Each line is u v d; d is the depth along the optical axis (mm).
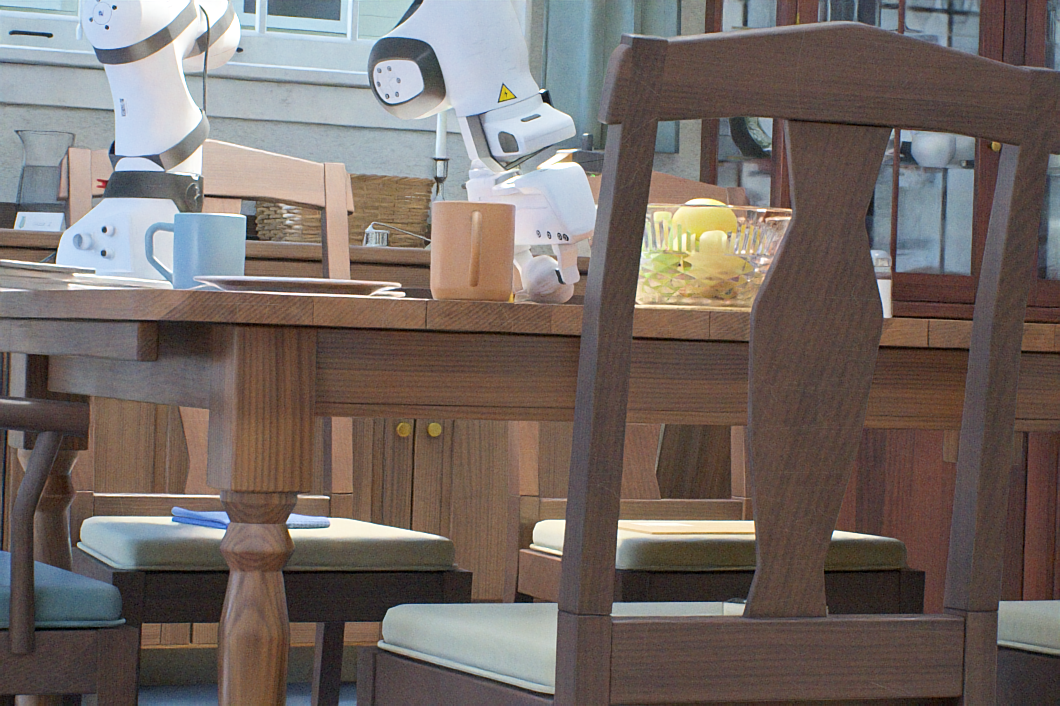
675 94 2200
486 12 2737
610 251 2210
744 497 4121
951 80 2292
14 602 2655
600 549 2243
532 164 5791
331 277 3907
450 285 2671
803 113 2247
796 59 2234
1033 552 5737
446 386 2628
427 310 2526
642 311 2615
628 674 2262
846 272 2297
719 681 2295
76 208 3790
